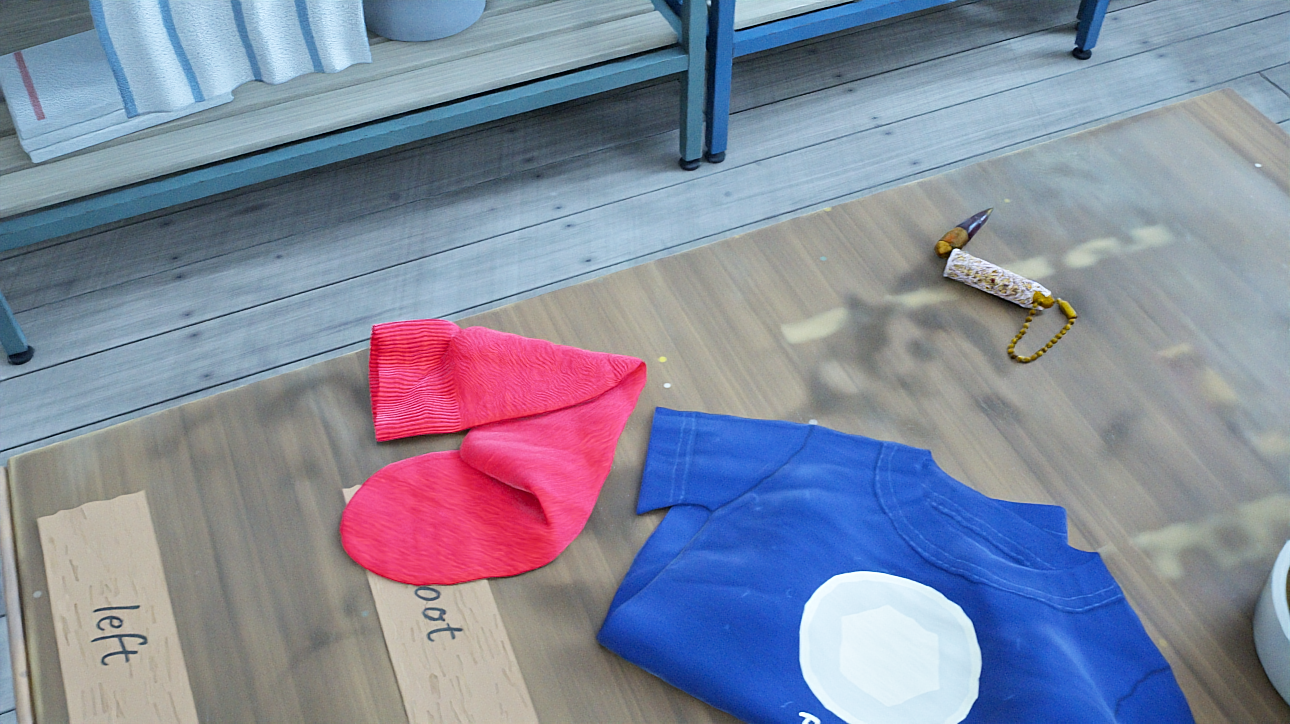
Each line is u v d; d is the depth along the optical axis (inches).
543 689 19.61
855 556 20.85
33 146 68.03
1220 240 26.64
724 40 77.06
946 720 18.98
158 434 23.16
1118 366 24.17
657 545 21.25
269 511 21.96
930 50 93.39
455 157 85.01
